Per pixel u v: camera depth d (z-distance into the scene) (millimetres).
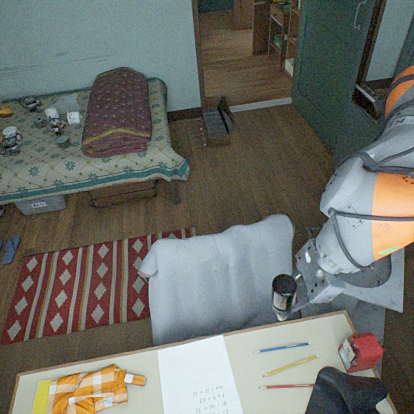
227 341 1039
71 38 2784
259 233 1132
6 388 1706
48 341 1866
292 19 3620
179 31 2878
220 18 5809
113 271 2165
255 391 933
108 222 2492
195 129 3313
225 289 1244
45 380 994
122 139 2150
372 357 883
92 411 908
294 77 3315
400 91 723
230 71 4218
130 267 2176
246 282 1245
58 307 2009
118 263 2207
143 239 2334
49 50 2820
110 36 2820
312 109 3065
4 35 2693
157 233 2364
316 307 1865
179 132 3297
